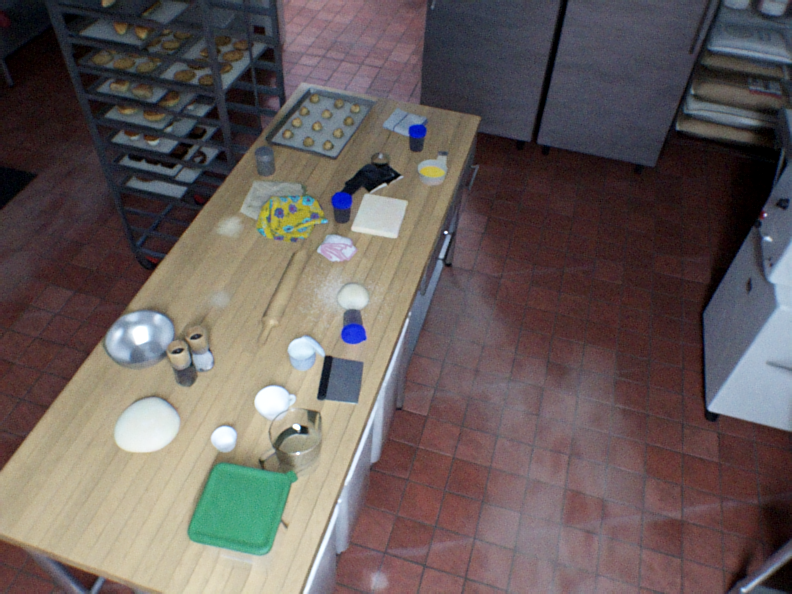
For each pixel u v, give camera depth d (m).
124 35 2.584
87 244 3.565
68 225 3.659
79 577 2.378
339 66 4.972
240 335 2.039
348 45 5.203
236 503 1.475
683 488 2.716
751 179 4.205
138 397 1.871
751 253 2.755
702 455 2.825
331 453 1.776
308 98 2.973
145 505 1.654
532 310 3.360
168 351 1.817
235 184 2.541
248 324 2.070
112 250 3.540
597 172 4.184
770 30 3.878
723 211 3.969
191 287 2.167
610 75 3.684
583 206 3.946
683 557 2.518
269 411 1.850
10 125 4.299
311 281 2.206
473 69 3.899
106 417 1.822
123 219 3.187
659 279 3.549
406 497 2.647
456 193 2.664
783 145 2.920
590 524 2.596
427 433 2.850
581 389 3.038
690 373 3.125
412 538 2.532
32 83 4.660
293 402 1.852
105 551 1.571
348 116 2.822
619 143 3.963
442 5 3.680
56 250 3.523
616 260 3.636
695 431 2.907
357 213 2.417
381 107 2.953
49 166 4.015
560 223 3.831
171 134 2.988
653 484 2.723
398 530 2.551
